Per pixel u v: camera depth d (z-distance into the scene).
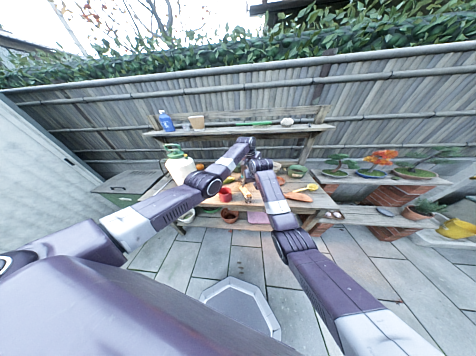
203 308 0.130
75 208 1.236
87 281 0.086
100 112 1.103
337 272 0.202
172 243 1.247
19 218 0.932
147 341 0.061
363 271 0.958
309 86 0.831
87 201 1.328
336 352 0.661
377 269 0.966
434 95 0.805
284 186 0.856
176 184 0.955
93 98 1.008
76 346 0.059
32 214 0.987
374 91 0.816
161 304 0.087
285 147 1.158
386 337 0.123
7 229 0.885
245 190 0.820
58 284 0.083
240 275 0.981
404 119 0.919
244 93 0.896
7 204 0.883
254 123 0.773
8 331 0.065
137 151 1.372
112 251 0.174
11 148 0.897
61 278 0.086
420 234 1.092
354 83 0.800
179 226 1.208
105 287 0.084
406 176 0.885
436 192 1.114
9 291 0.080
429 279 0.898
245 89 0.872
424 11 1.838
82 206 1.287
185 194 0.288
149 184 1.004
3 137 0.869
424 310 0.771
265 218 1.131
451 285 0.863
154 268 1.059
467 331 0.695
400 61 0.710
